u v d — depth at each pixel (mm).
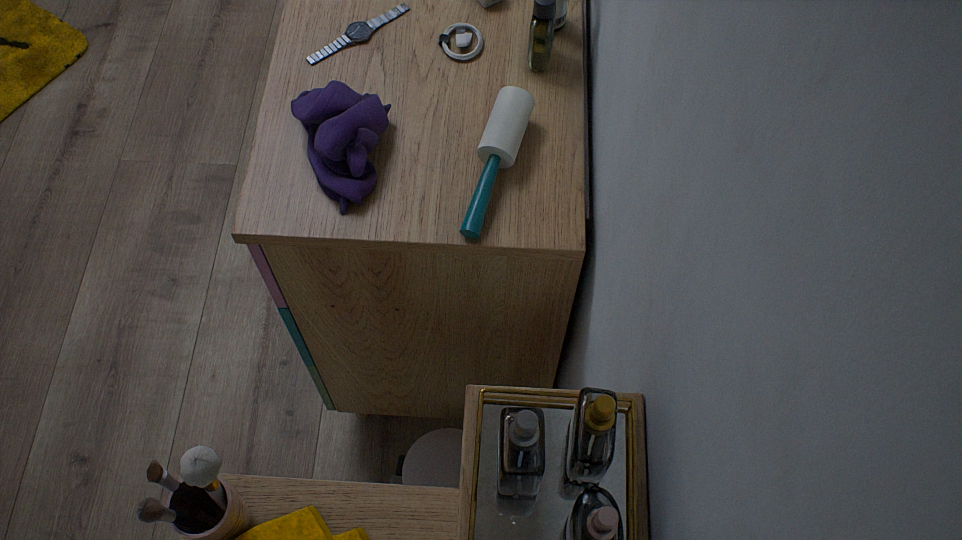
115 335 1932
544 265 1098
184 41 2376
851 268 296
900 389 255
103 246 2048
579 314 1246
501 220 1074
